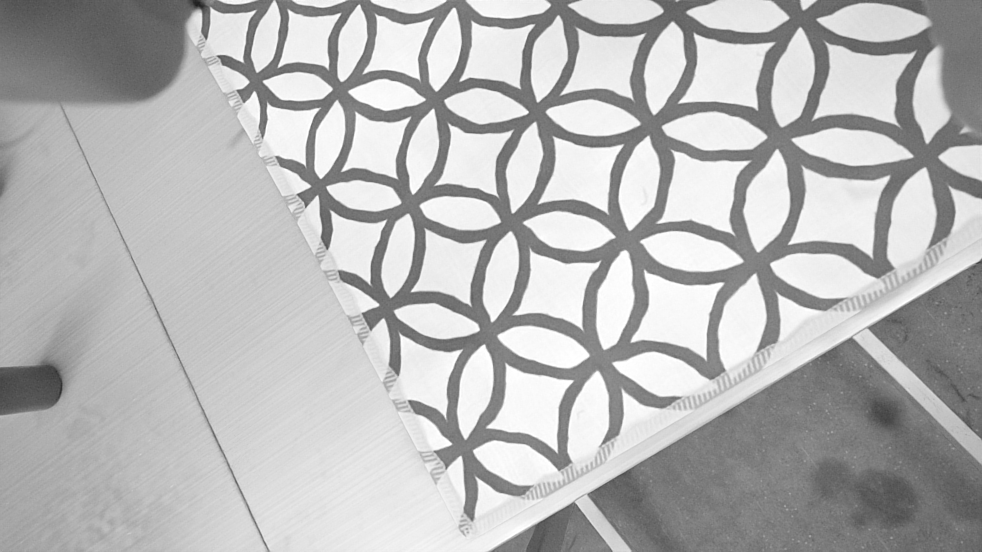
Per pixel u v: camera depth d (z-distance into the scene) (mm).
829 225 153
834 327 152
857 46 157
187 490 196
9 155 235
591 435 163
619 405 162
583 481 163
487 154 180
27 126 234
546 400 167
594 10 177
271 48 206
